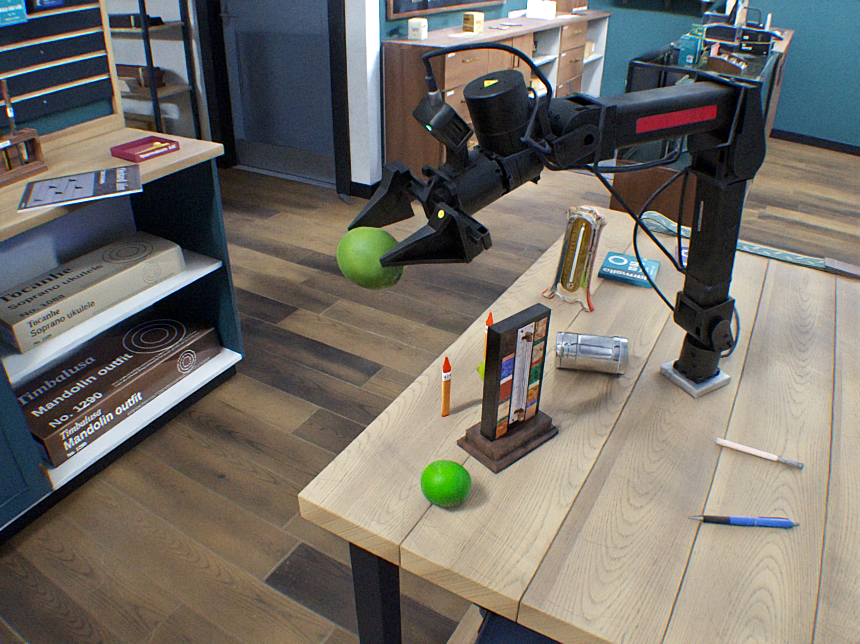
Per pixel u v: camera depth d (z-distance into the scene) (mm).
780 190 4237
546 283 1275
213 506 1796
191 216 2060
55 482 1699
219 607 1514
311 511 791
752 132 742
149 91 4029
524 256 3222
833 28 4806
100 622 1451
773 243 3453
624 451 865
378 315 2713
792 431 899
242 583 1579
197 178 1962
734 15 3715
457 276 3025
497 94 600
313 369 2378
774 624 631
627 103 680
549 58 4762
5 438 1499
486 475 825
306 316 2698
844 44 4817
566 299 1197
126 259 1887
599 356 986
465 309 2767
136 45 4289
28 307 1637
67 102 1881
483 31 3972
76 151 1849
